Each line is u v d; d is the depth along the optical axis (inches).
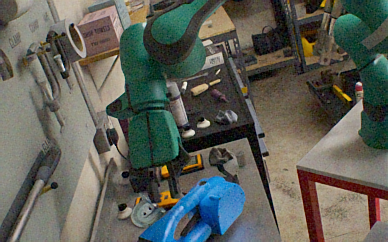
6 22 33.82
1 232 25.41
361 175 45.85
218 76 79.88
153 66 34.76
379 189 44.03
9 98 31.38
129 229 45.77
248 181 47.88
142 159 33.63
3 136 29.04
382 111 47.07
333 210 89.75
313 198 52.66
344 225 84.77
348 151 50.58
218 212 39.30
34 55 33.99
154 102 34.25
